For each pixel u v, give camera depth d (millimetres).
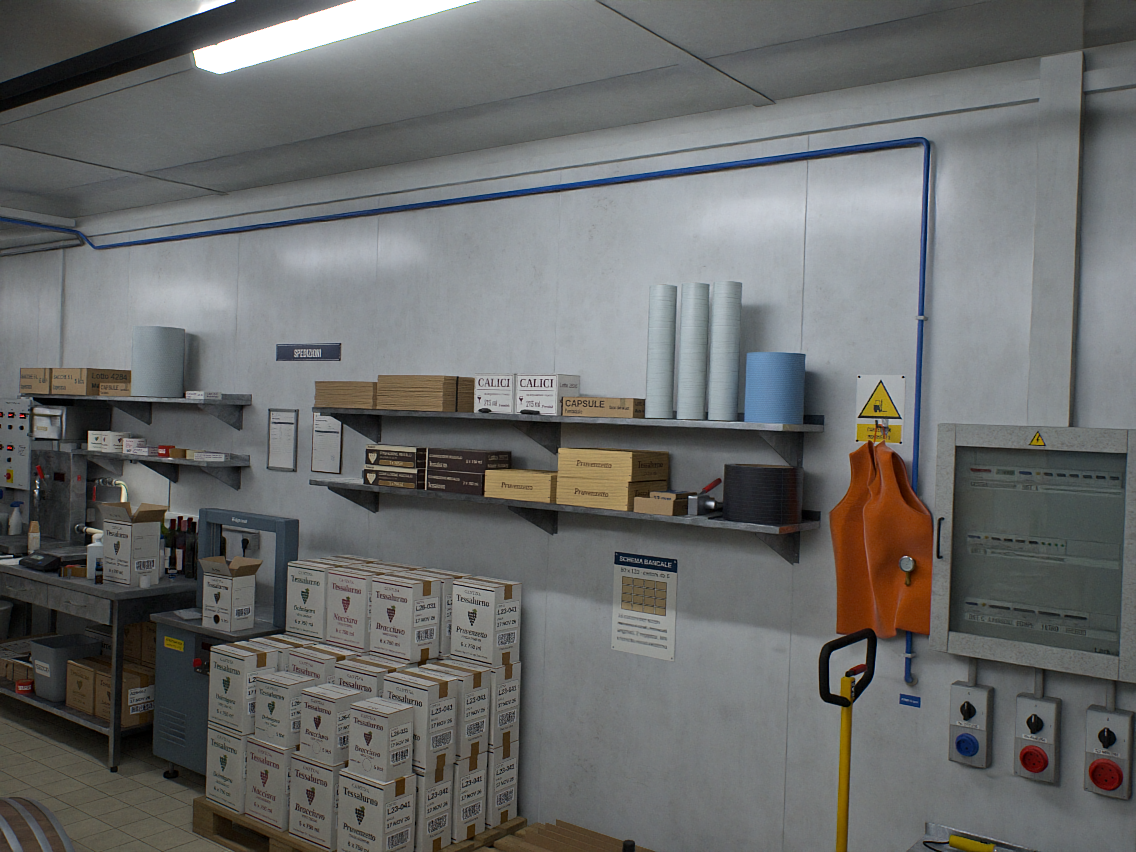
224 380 5893
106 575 5398
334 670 4376
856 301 3663
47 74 3252
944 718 3458
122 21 3220
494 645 4306
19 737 5678
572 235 4421
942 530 3301
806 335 3774
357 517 5206
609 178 4257
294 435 5492
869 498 3562
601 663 4298
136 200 6114
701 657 4015
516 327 4600
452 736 4092
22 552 6214
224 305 5904
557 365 4459
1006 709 3341
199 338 6046
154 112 4228
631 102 3871
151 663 5572
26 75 3333
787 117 3827
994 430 3211
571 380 4205
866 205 3646
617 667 4249
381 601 4422
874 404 3615
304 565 4730
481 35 3234
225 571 4811
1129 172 3151
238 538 5793
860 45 3206
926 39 3137
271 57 3507
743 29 3109
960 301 3447
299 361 5497
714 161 4013
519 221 4599
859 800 3629
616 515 3863
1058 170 3216
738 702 3917
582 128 4246
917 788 3508
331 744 4037
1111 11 2880
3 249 7501
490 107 3997
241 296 5810
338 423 5289
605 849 4075
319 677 4355
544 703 4474
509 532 4607
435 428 4890
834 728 3688
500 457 4404
